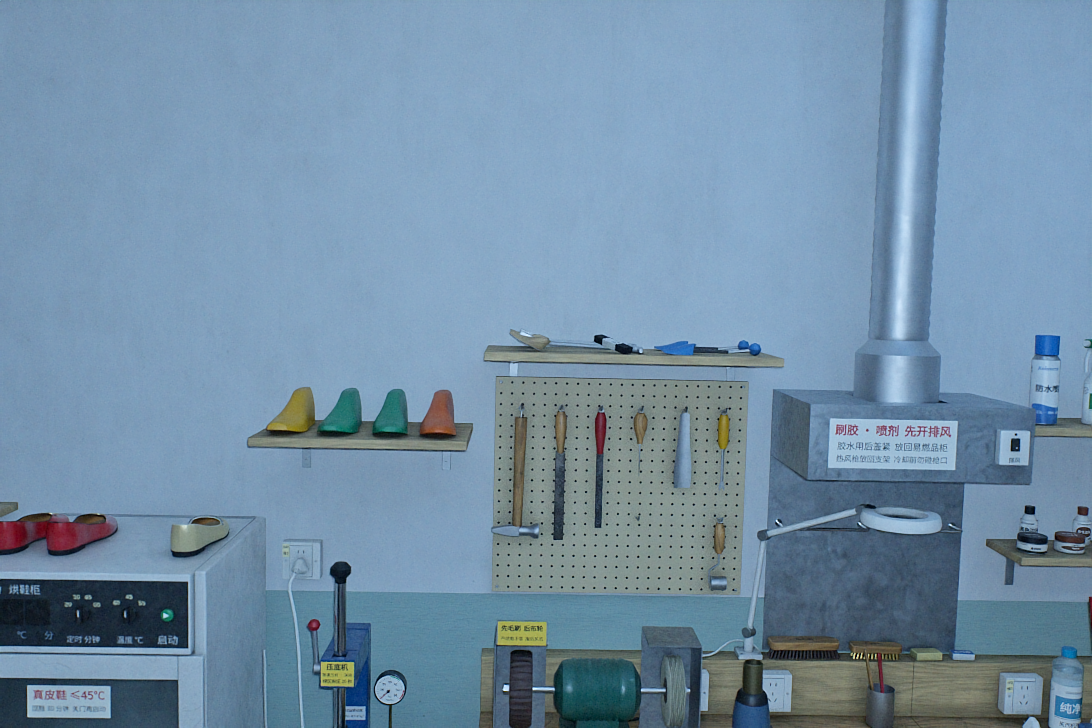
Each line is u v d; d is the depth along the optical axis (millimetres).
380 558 2309
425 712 2341
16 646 1806
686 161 2255
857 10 2238
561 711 2044
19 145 2211
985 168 2275
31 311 2241
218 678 1920
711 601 2338
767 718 2023
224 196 2233
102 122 2212
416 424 2242
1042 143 2274
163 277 2243
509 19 2218
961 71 2255
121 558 1898
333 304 2259
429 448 2009
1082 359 2317
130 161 2221
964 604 2356
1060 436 2330
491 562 2317
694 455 2292
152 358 2257
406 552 2310
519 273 2265
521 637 2056
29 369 2252
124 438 2270
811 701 2303
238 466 2283
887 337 2103
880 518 2003
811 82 2248
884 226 2101
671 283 2276
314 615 2314
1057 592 2361
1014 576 2355
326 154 2231
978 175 2276
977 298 2298
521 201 2252
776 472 2313
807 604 2341
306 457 2279
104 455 2272
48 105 2206
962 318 2301
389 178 2239
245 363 2264
